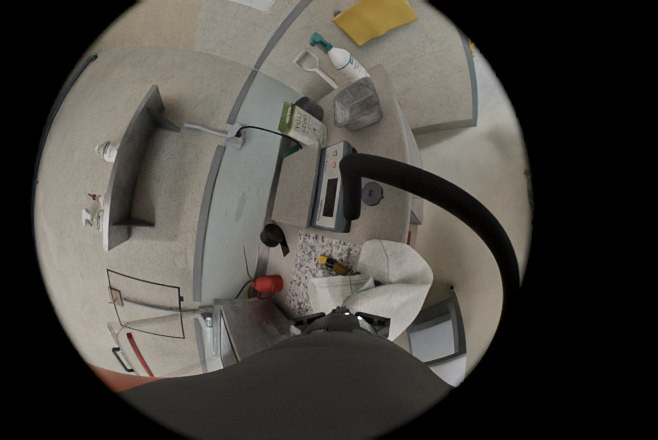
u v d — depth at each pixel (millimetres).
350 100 383
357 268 277
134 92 305
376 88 304
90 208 252
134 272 379
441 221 580
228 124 595
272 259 668
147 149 412
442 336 199
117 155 238
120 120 301
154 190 446
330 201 341
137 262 394
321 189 380
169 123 416
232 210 630
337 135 449
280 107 736
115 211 270
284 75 666
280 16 259
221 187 601
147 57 266
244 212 659
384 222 272
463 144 405
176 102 448
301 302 432
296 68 596
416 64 265
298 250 515
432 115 505
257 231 695
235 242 639
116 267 325
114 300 261
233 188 629
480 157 286
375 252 252
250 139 658
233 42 414
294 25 308
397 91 509
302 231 519
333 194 337
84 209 208
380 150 301
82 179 209
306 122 449
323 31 316
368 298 191
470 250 341
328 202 346
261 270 686
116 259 330
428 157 693
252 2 170
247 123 644
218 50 456
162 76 369
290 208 444
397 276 203
